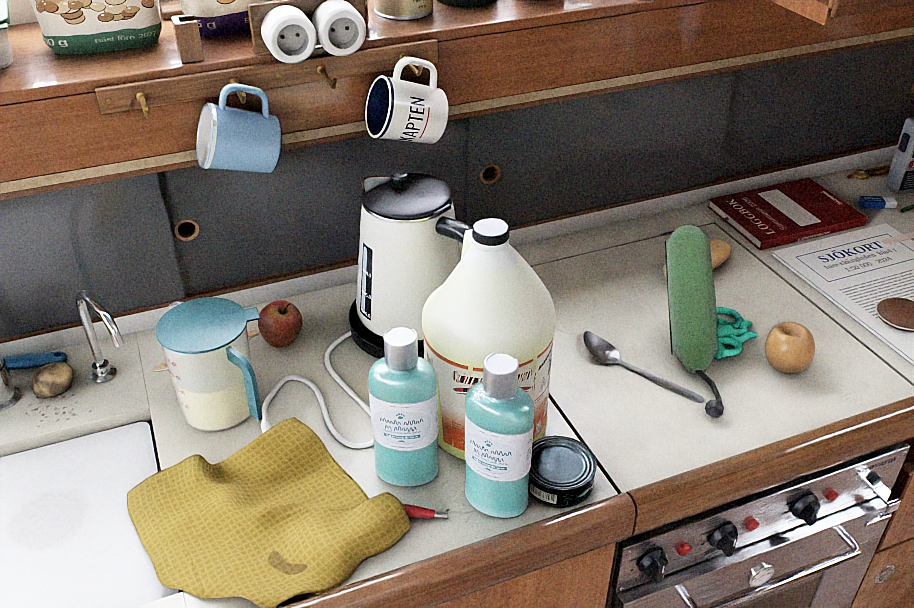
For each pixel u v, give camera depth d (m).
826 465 1.094
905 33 1.516
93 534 0.996
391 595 0.901
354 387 1.170
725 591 1.190
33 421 1.119
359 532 0.939
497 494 0.967
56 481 1.060
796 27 1.417
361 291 1.200
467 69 1.234
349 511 0.968
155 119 1.107
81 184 1.117
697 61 1.380
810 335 1.166
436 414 0.980
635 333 1.261
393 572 0.911
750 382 1.176
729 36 1.376
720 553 1.158
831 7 1.176
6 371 1.127
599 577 1.065
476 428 0.922
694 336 1.165
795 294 1.336
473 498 0.993
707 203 1.556
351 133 1.221
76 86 1.049
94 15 1.089
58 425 1.113
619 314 1.297
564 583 1.042
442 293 0.967
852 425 1.082
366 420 1.120
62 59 1.103
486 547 0.936
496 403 0.900
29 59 1.103
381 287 1.164
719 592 1.185
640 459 1.065
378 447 1.005
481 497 0.981
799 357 1.153
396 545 0.963
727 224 1.499
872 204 1.536
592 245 1.447
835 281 1.353
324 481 1.030
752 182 1.578
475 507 0.997
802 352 1.151
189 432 1.103
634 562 1.087
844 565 1.290
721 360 1.212
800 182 1.583
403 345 0.910
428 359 1.011
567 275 1.378
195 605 0.903
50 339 1.222
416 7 1.212
